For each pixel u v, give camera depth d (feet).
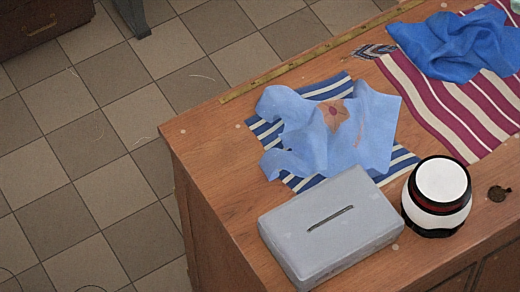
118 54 11.532
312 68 7.818
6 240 10.351
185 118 7.604
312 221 6.834
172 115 11.094
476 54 7.833
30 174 10.745
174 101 11.188
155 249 10.268
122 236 10.350
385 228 6.804
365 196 6.925
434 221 6.856
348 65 7.826
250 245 7.054
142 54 11.526
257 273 6.945
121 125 11.040
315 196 6.931
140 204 10.536
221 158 7.419
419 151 7.419
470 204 6.932
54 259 10.231
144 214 10.475
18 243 10.331
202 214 7.761
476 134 7.482
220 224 7.201
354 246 6.740
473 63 7.754
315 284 6.818
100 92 11.268
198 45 11.576
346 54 7.880
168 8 11.861
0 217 10.488
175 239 10.321
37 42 11.305
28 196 10.609
